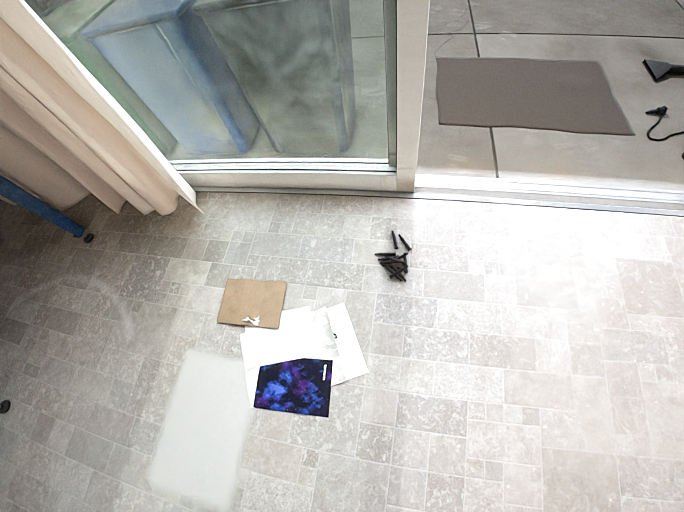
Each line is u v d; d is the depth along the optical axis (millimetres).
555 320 753
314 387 778
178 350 887
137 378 864
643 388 640
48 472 765
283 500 665
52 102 655
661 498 537
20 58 564
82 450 783
